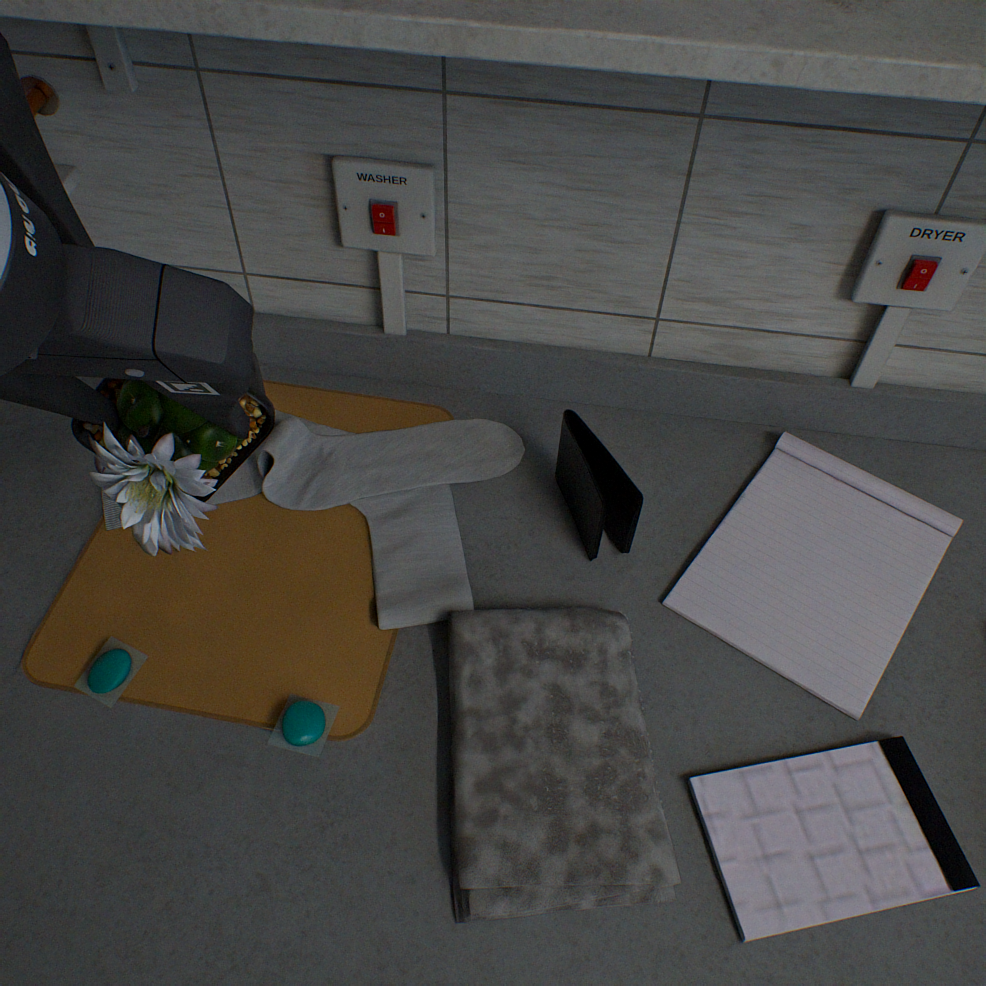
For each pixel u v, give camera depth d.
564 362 0.868
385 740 0.679
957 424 0.857
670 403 0.890
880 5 0.441
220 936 0.592
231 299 0.285
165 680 0.703
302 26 0.433
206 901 0.605
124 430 0.435
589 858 0.605
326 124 0.735
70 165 0.802
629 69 0.427
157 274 0.271
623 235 0.776
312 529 0.798
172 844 0.628
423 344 0.876
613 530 0.789
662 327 0.847
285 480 0.827
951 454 0.875
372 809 0.646
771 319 0.822
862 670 0.717
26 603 0.748
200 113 0.744
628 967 0.585
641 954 0.590
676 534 0.807
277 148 0.759
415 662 0.721
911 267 0.733
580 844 0.611
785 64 0.415
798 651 0.727
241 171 0.781
